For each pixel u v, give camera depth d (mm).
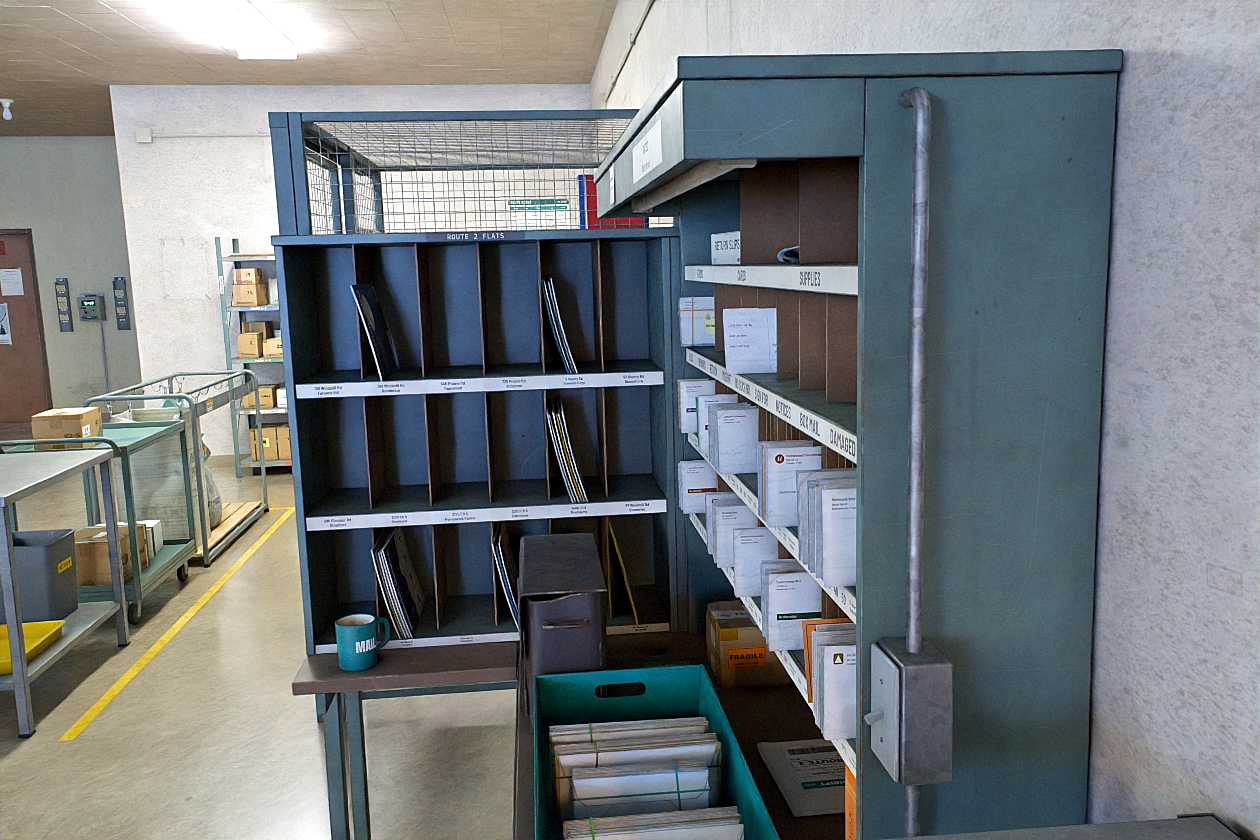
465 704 3801
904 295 987
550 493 2322
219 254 7867
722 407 1729
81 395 11407
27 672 3656
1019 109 972
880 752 1019
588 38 6765
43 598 4173
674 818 1321
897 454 1010
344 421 2421
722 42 2889
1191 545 909
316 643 2218
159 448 5589
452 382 2153
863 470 1009
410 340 2408
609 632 2270
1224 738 880
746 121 947
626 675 1765
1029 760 1074
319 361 2376
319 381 2162
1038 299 1001
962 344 1000
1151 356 955
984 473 1022
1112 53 969
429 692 3719
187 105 8165
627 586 2236
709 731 1676
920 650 996
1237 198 834
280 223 3421
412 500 2291
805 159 1360
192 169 8239
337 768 2257
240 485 7839
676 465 2224
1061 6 1089
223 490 7676
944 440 1013
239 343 8045
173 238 8302
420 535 2480
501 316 2421
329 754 2250
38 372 11424
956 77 961
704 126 944
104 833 3016
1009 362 1008
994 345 1004
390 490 2402
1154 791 983
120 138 8153
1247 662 846
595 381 2184
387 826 2993
